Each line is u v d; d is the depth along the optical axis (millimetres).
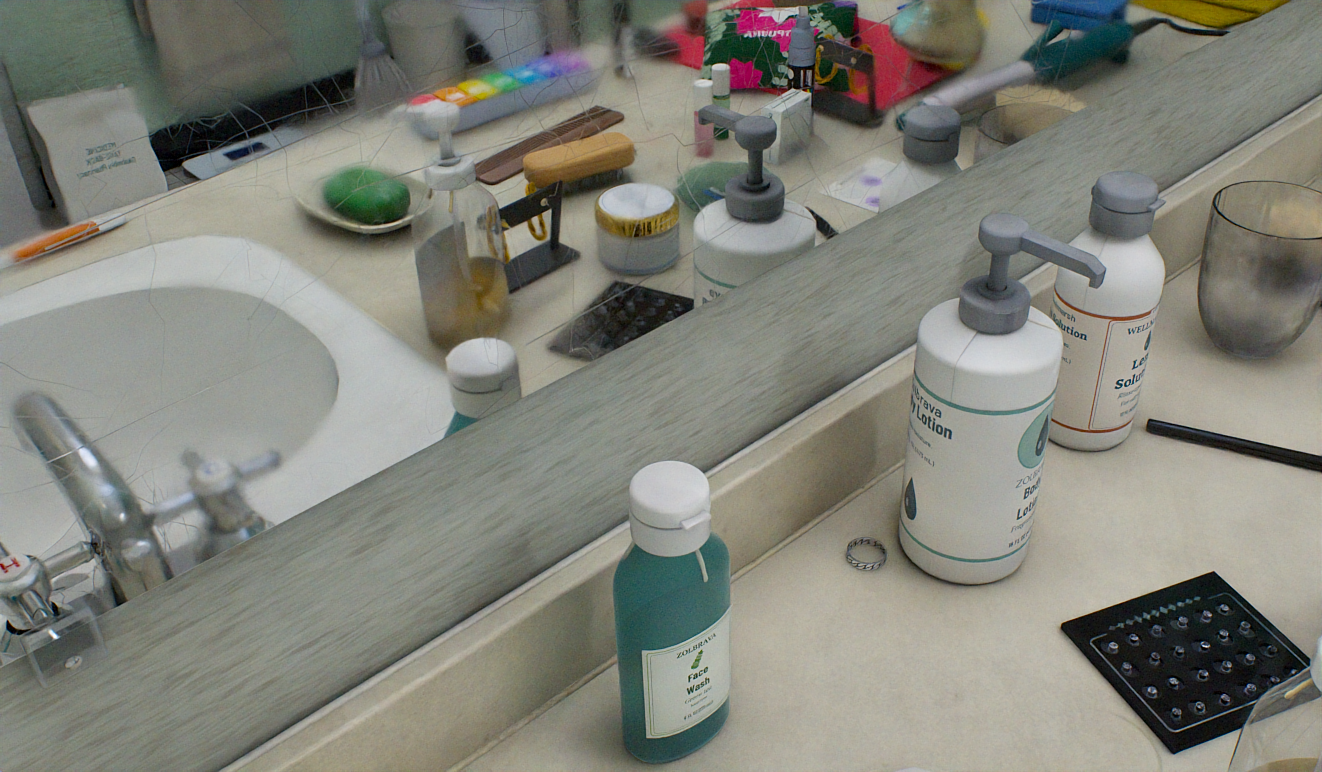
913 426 658
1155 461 766
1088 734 603
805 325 678
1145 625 653
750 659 648
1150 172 885
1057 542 711
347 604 534
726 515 667
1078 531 718
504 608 592
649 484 529
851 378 730
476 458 551
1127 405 758
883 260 703
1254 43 915
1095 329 726
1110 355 733
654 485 528
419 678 559
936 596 680
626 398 602
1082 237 726
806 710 620
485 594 591
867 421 726
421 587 560
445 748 588
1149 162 878
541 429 571
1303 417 797
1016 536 670
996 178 749
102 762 481
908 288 733
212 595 484
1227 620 654
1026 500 659
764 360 665
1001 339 615
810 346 689
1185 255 940
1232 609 662
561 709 625
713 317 622
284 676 526
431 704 568
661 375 613
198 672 495
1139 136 852
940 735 606
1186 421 797
